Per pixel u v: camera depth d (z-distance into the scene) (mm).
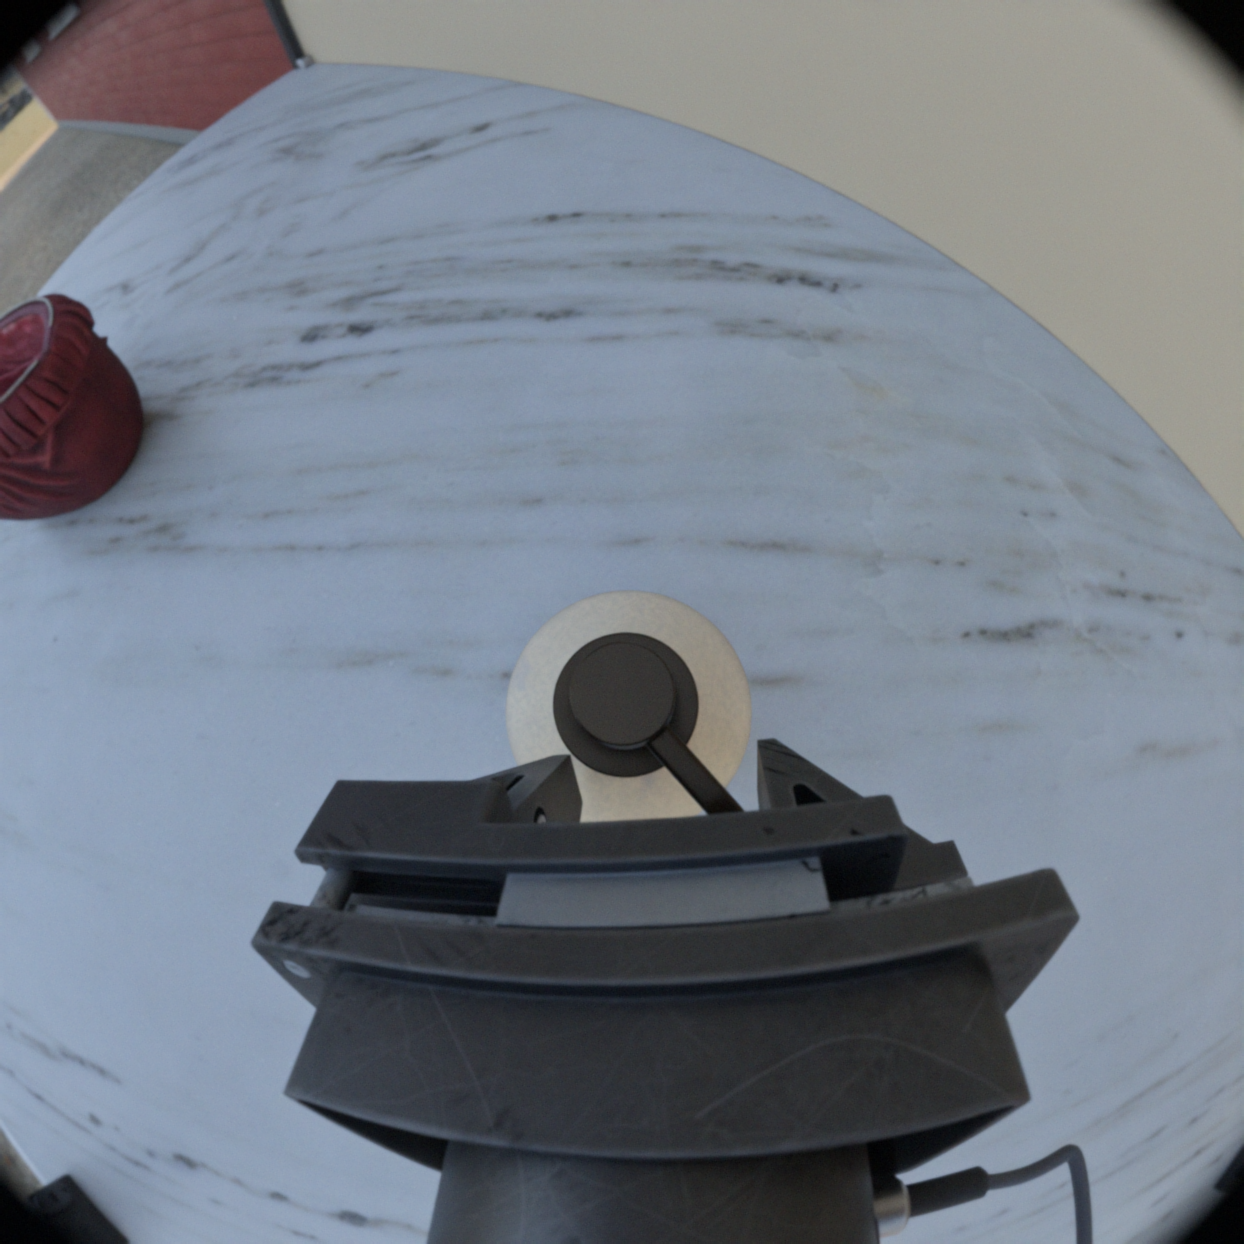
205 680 279
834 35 221
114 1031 226
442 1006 52
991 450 296
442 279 334
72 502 282
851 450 296
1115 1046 208
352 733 271
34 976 231
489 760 267
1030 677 266
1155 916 227
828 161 327
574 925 60
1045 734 259
